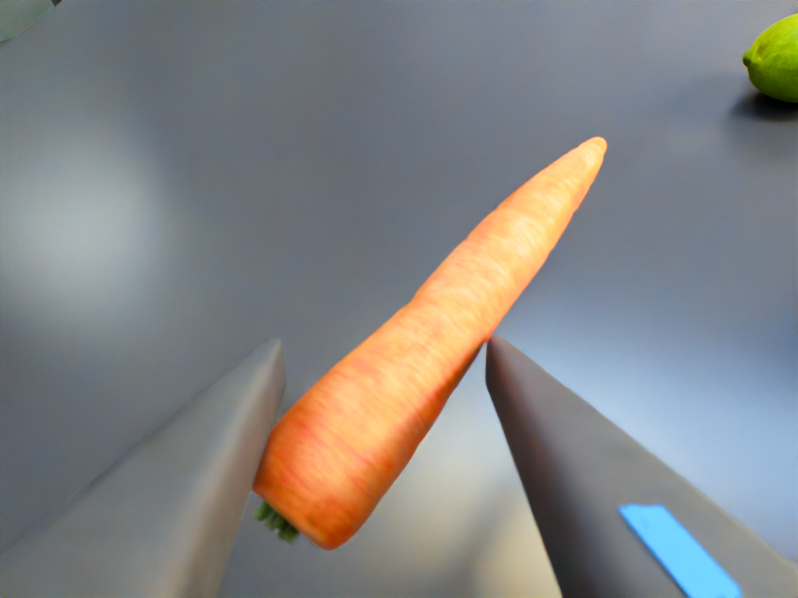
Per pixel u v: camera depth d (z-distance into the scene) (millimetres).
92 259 400
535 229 177
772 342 304
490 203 387
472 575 256
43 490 304
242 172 436
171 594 79
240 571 268
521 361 147
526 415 124
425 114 451
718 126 405
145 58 551
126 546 84
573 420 118
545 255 181
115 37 582
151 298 373
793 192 362
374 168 421
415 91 470
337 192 411
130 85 526
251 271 376
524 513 269
